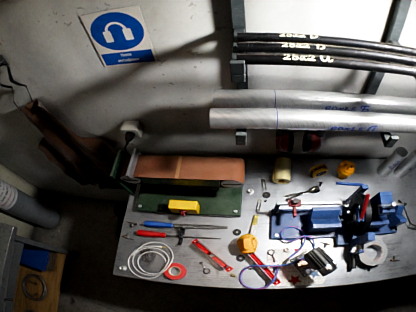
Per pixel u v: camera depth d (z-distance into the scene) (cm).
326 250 86.9
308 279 80.5
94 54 68.4
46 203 208.1
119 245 96.0
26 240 126.2
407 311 117.6
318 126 60.7
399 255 79.4
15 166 161.7
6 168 167.7
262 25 56.9
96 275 165.6
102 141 113.6
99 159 123.8
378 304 128.5
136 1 51.9
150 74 75.8
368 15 48.2
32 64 71.3
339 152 108.3
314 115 60.1
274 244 91.3
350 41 46.7
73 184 179.6
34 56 68.0
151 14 55.7
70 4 51.2
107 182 160.5
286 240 89.0
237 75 44.6
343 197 99.5
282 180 105.7
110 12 54.5
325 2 47.7
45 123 99.2
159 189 107.5
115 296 154.5
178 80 77.6
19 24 55.2
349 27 52.9
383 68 41.0
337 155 110.8
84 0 50.5
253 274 84.8
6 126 109.6
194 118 95.0
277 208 92.4
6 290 93.8
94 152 118.0
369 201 76.5
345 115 59.2
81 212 200.7
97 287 159.1
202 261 89.9
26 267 154.4
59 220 195.5
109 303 150.6
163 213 103.4
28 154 138.5
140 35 61.8
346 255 84.2
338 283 77.6
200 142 110.0
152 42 64.3
